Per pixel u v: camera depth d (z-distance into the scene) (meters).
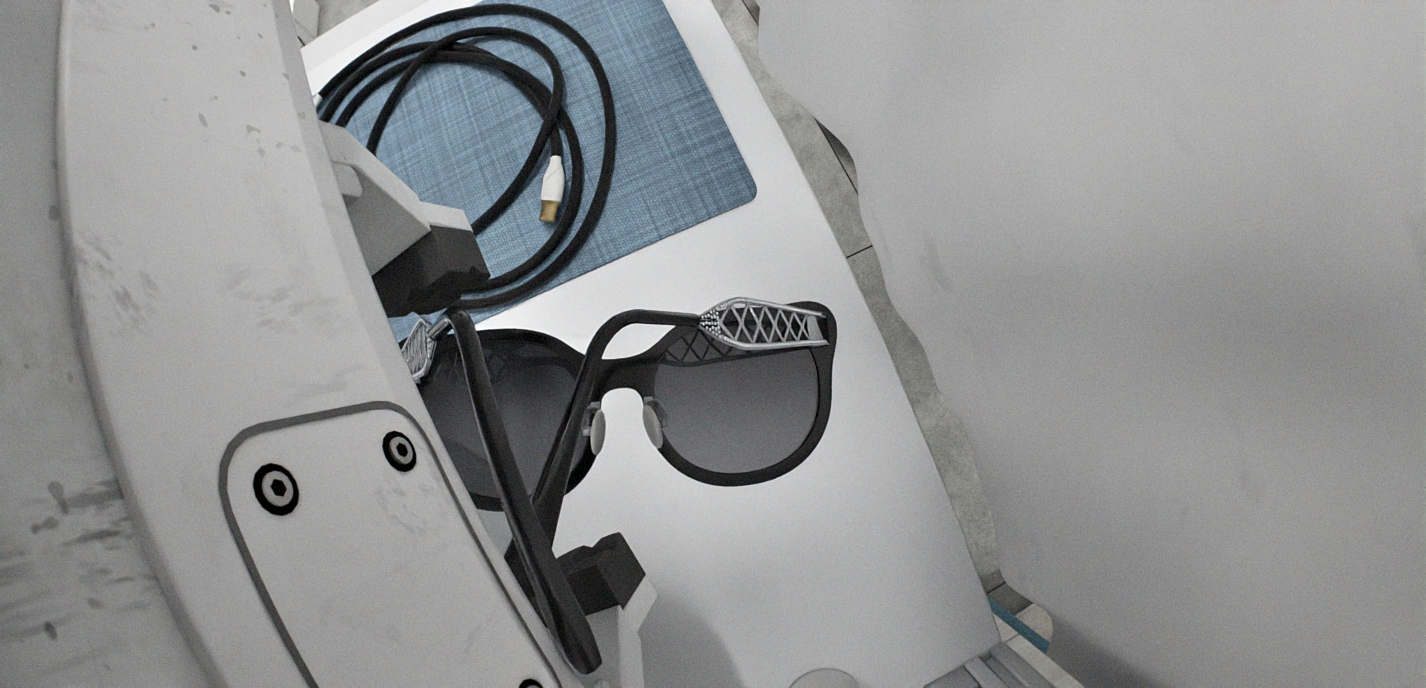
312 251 0.054
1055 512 0.240
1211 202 0.102
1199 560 0.140
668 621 0.325
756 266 0.346
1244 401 0.116
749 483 0.178
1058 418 0.221
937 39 0.191
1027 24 0.131
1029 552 0.280
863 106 0.297
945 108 0.195
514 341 0.172
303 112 0.061
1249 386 0.112
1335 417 0.086
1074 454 0.218
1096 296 0.166
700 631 0.324
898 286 0.320
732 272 0.345
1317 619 0.087
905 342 1.196
